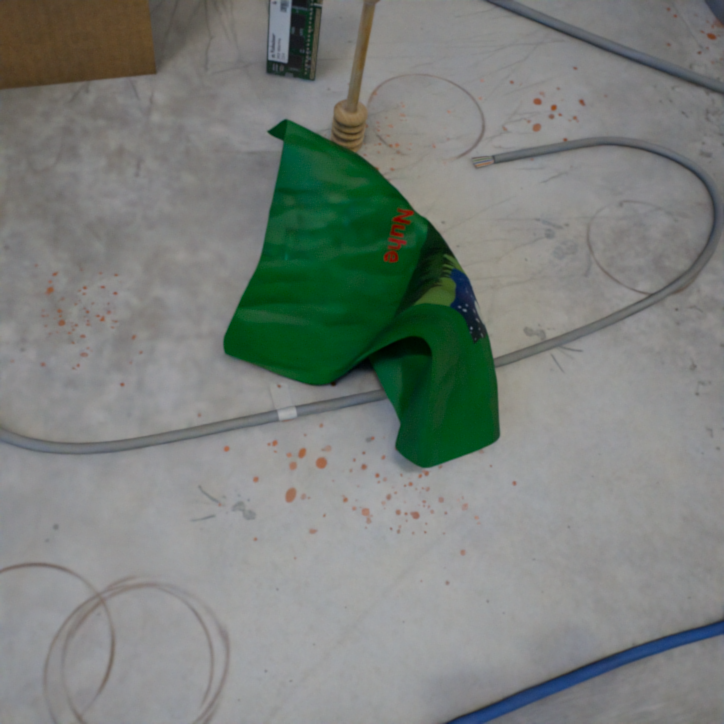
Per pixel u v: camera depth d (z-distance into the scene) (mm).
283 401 410
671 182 517
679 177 520
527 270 469
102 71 500
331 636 357
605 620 374
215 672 345
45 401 396
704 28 598
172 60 520
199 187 472
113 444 384
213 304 434
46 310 421
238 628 355
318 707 343
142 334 420
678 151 531
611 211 499
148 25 482
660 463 417
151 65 506
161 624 352
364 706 345
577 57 566
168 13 541
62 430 390
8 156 468
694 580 389
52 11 457
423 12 571
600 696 358
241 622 356
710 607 383
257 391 412
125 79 508
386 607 366
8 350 407
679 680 365
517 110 533
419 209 483
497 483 402
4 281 427
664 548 395
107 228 451
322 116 511
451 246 472
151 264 442
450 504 394
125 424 395
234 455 394
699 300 472
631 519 400
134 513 374
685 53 581
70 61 488
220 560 368
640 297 469
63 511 371
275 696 343
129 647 346
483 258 470
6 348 408
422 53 550
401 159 501
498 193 496
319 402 407
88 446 382
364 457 401
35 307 421
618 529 397
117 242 447
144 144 483
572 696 356
